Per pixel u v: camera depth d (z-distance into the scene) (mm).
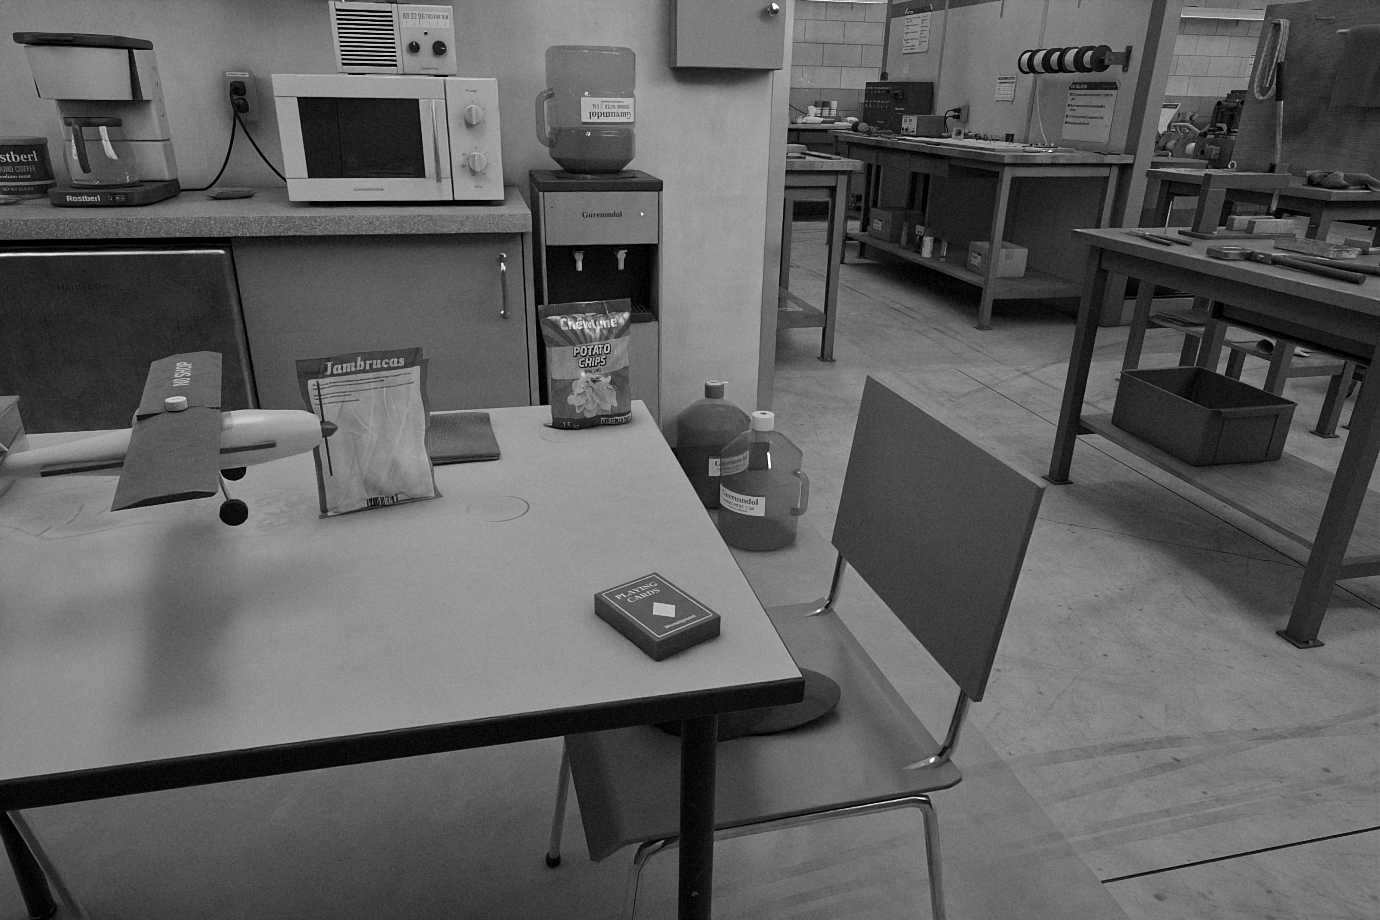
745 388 2886
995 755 1721
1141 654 2044
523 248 2019
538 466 1083
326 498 948
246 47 2230
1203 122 10079
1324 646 2087
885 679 1196
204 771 610
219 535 903
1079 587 2320
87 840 1488
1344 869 1479
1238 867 1479
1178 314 3842
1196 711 1856
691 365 2814
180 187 2312
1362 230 9061
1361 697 1910
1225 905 1409
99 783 596
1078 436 3362
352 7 1887
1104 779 1665
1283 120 3550
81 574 827
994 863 1478
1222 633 2131
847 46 8889
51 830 1507
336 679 687
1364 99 3129
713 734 760
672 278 2695
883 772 1038
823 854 1489
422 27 1930
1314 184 3088
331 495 948
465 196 2035
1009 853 1498
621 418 1219
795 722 1093
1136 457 3174
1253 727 1812
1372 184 2991
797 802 988
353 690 675
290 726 636
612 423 1220
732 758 1049
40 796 590
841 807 1004
